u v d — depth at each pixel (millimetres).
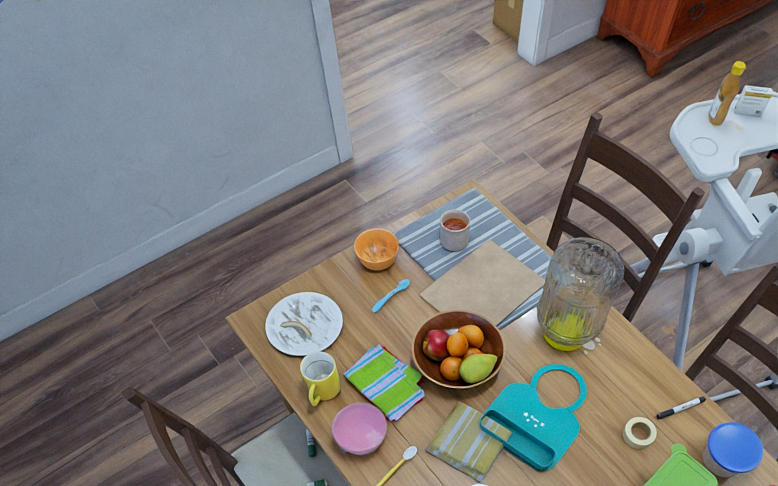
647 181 1497
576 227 1751
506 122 2829
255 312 1450
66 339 2300
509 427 1330
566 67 3003
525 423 1338
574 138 2794
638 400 1371
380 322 1444
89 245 2239
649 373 1401
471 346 1365
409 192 2635
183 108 2073
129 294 2390
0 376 2229
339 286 1486
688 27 2844
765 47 3107
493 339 1381
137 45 1832
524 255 1531
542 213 2599
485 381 1313
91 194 2097
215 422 2167
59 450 2112
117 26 1758
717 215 1722
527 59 3007
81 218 2140
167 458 1133
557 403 1364
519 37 2969
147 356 2274
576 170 1615
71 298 2348
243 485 1608
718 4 2851
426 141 2767
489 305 1461
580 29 3007
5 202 1933
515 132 2803
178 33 1880
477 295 1472
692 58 3054
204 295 2393
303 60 2219
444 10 3178
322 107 2428
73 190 2046
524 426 1335
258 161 2432
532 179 2681
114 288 2401
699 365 1618
